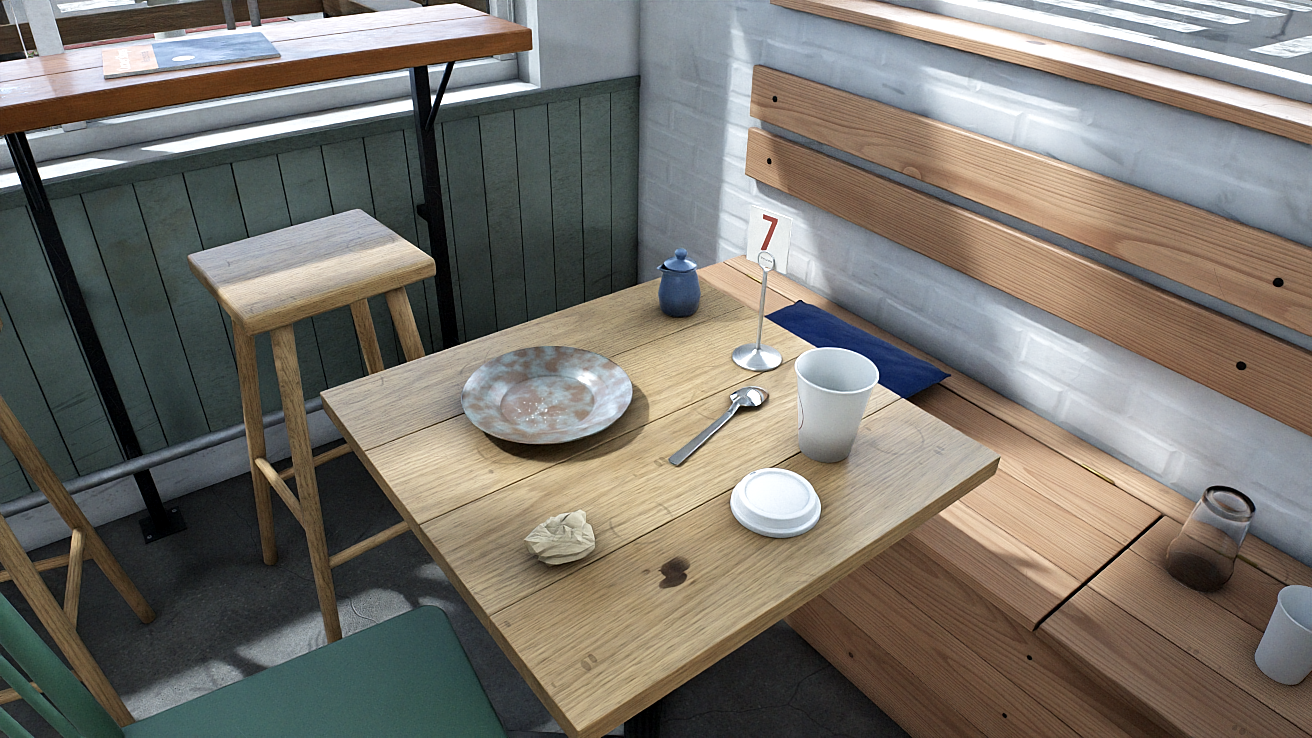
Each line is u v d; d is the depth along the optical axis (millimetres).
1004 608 1191
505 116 2053
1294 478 1230
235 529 1889
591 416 1024
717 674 1603
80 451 1783
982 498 1367
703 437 1007
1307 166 1094
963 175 1514
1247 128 1140
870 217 1722
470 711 1012
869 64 1633
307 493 1426
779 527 873
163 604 1698
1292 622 1016
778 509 886
